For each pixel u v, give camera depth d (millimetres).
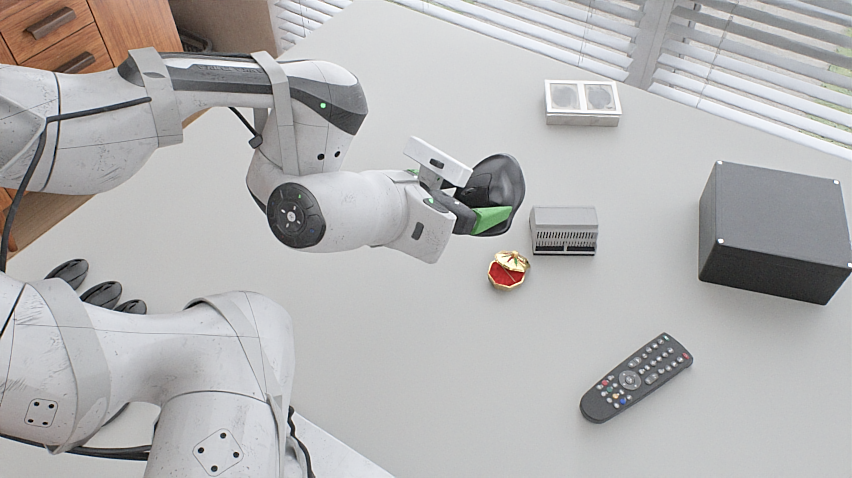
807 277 1070
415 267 1166
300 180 692
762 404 996
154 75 623
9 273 1165
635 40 1768
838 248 1059
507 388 1016
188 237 1215
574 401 1001
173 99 633
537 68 1532
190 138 1388
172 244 1204
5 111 560
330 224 690
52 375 495
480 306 1113
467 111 1436
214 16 2535
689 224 1225
